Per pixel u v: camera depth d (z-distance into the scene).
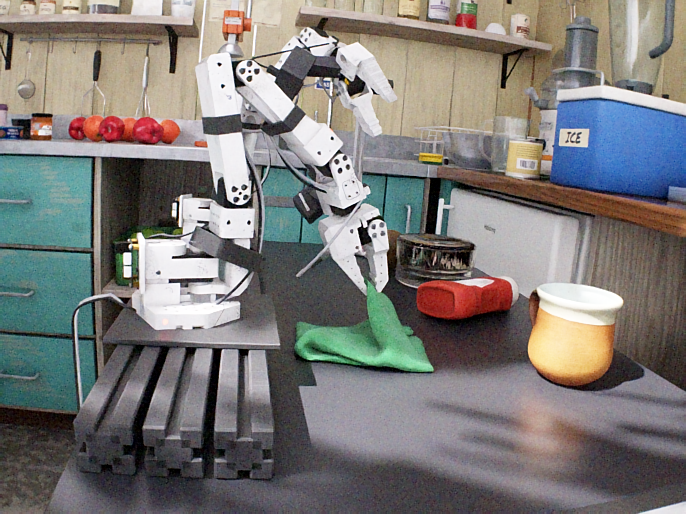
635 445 0.413
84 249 1.409
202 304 0.523
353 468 0.372
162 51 1.890
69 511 0.283
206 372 0.418
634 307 0.959
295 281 0.883
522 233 1.055
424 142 2.047
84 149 1.324
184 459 0.334
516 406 0.486
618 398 0.508
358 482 0.355
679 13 1.290
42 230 1.359
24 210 1.340
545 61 2.048
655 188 0.842
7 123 1.807
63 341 1.424
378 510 0.325
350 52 0.683
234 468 0.342
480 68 2.109
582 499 0.339
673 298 0.974
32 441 1.440
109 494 0.307
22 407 1.454
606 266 0.929
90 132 1.490
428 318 0.742
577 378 0.516
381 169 1.472
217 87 0.480
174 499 0.314
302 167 1.435
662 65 1.379
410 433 0.428
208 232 0.514
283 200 1.460
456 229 1.401
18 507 1.138
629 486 0.353
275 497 0.330
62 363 1.434
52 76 1.829
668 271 0.959
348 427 0.431
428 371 0.553
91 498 0.300
